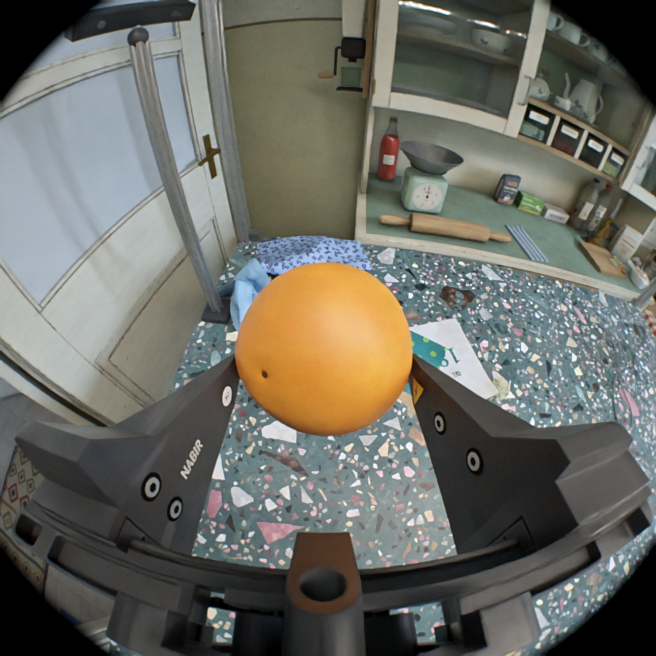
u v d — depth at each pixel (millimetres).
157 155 286
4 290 294
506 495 50
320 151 1047
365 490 371
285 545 318
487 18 466
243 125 960
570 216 939
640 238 713
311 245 656
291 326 84
